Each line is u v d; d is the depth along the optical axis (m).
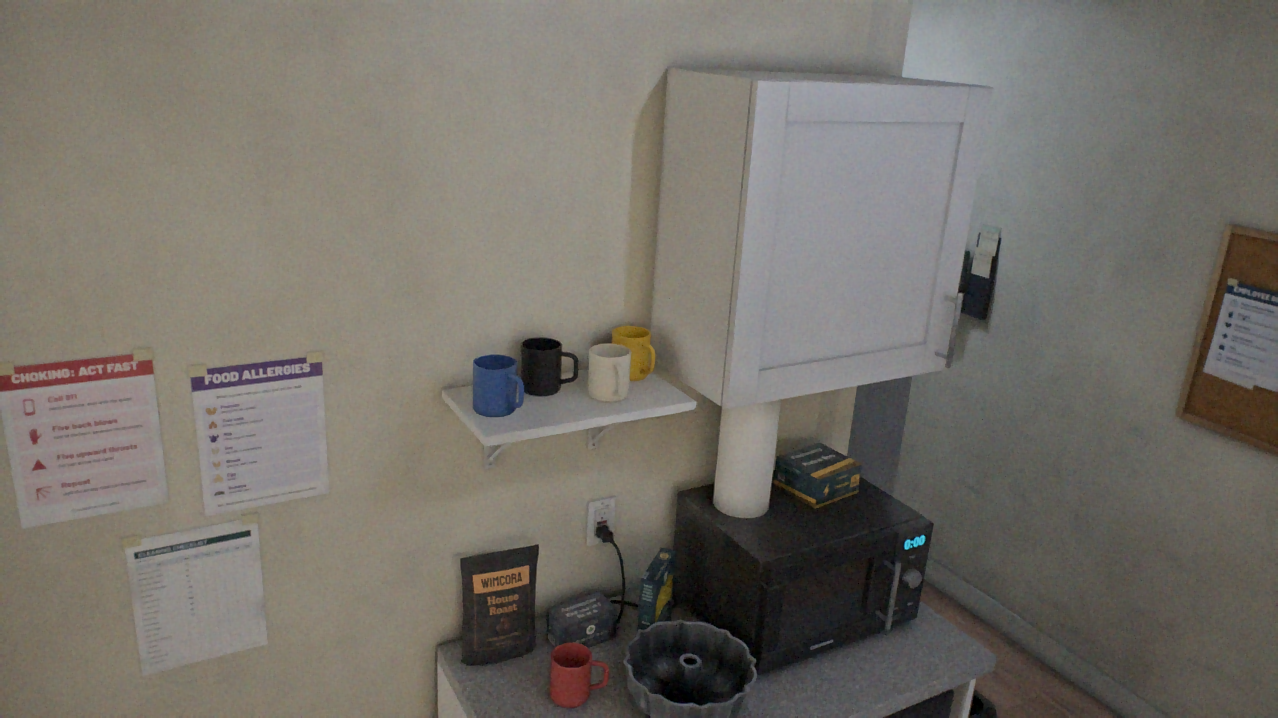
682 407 1.810
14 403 1.443
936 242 1.949
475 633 1.891
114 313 1.476
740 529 1.979
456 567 1.950
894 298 1.938
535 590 1.945
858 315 1.900
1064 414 3.306
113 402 1.514
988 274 3.503
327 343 1.663
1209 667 2.949
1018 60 3.308
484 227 1.745
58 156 1.373
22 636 1.558
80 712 1.647
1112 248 3.077
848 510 2.086
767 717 1.824
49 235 1.399
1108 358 3.133
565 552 2.083
